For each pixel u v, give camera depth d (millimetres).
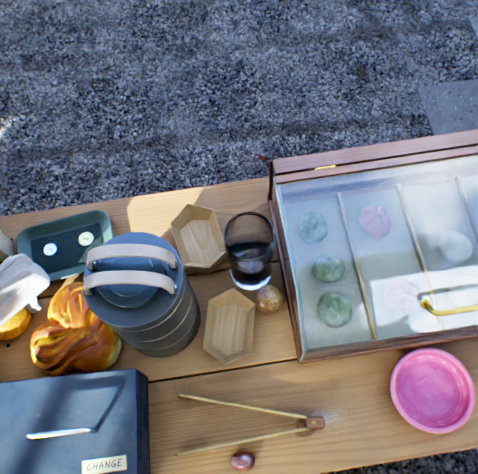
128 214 930
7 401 725
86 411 716
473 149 768
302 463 758
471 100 2031
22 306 802
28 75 2165
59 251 900
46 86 2158
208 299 861
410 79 2092
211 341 830
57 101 2110
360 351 778
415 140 781
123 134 2031
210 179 1956
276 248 893
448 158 768
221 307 854
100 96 2130
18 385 734
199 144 2003
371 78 2115
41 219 932
